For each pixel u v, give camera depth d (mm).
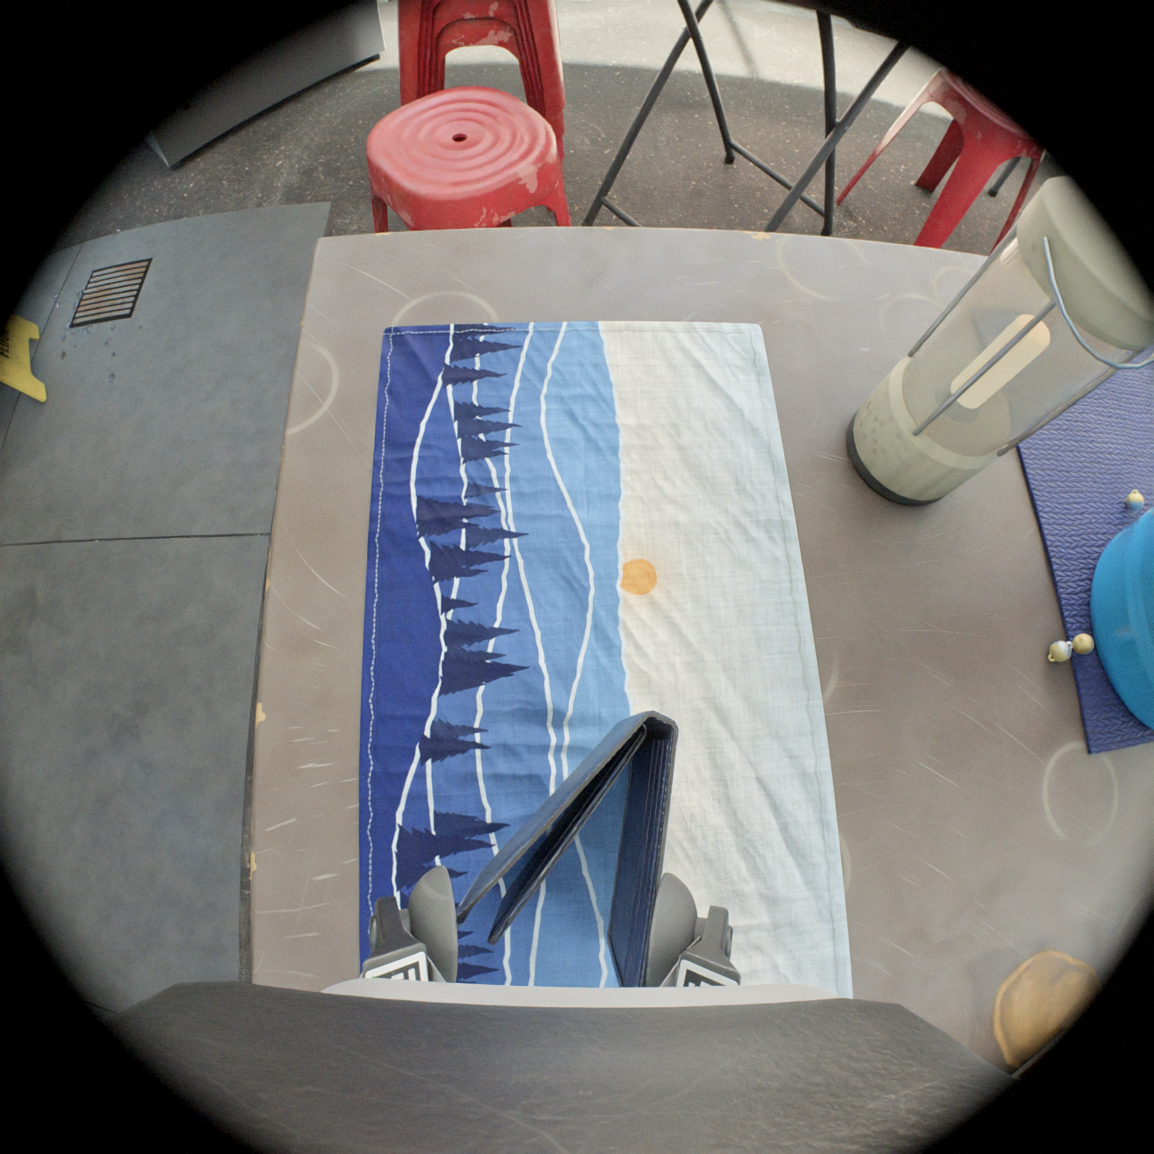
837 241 380
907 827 279
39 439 1097
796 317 359
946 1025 254
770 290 363
